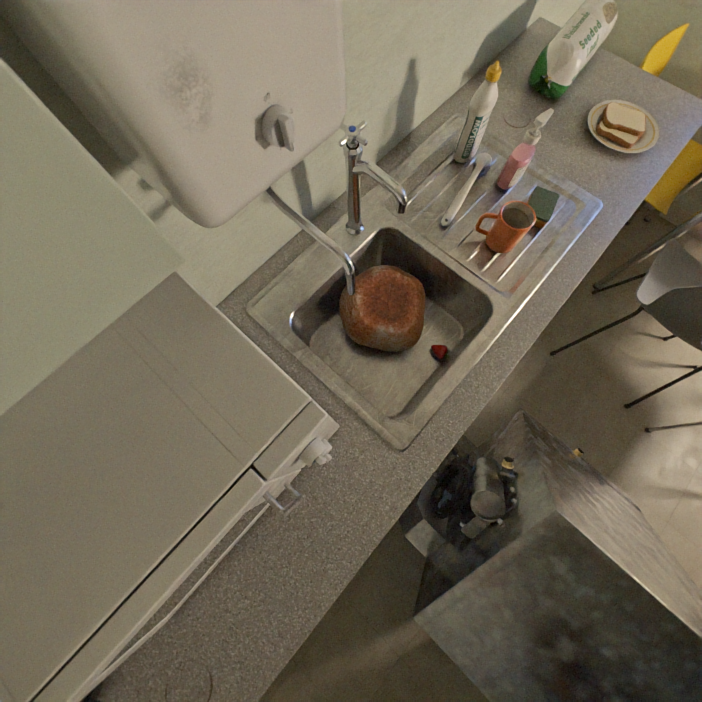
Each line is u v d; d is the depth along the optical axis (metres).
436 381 0.725
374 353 0.898
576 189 0.853
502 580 0.724
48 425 0.410
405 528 1.041
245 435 0.407
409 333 0.802
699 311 1.029
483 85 0.717
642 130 0.869
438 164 0.881
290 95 0.328
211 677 0.549
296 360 0.716
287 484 0.565
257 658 0.558
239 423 0.412
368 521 0.621
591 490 0.955
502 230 0.730
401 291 0.804
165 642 0.564
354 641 1.308
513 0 0.880
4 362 0.160
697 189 1.728
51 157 0.123
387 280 0.804
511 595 0.721
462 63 0.890
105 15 0.195
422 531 1.008
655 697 0.641
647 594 0.622
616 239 1.878
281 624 0.572
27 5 0.187
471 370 0.710
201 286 0.676
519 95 0.959
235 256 0.696
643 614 0.629
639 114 0.897
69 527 0.376
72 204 0.138
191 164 0.296
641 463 1.513
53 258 0.146
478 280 0.773
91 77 0.219
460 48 0.835
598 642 0.667
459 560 0.836
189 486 0.389
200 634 0.567
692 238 1.881
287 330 0.734
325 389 0.697
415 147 0.898
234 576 0.593
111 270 0.171
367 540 0.611
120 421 0.412
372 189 0.850
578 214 0.830
